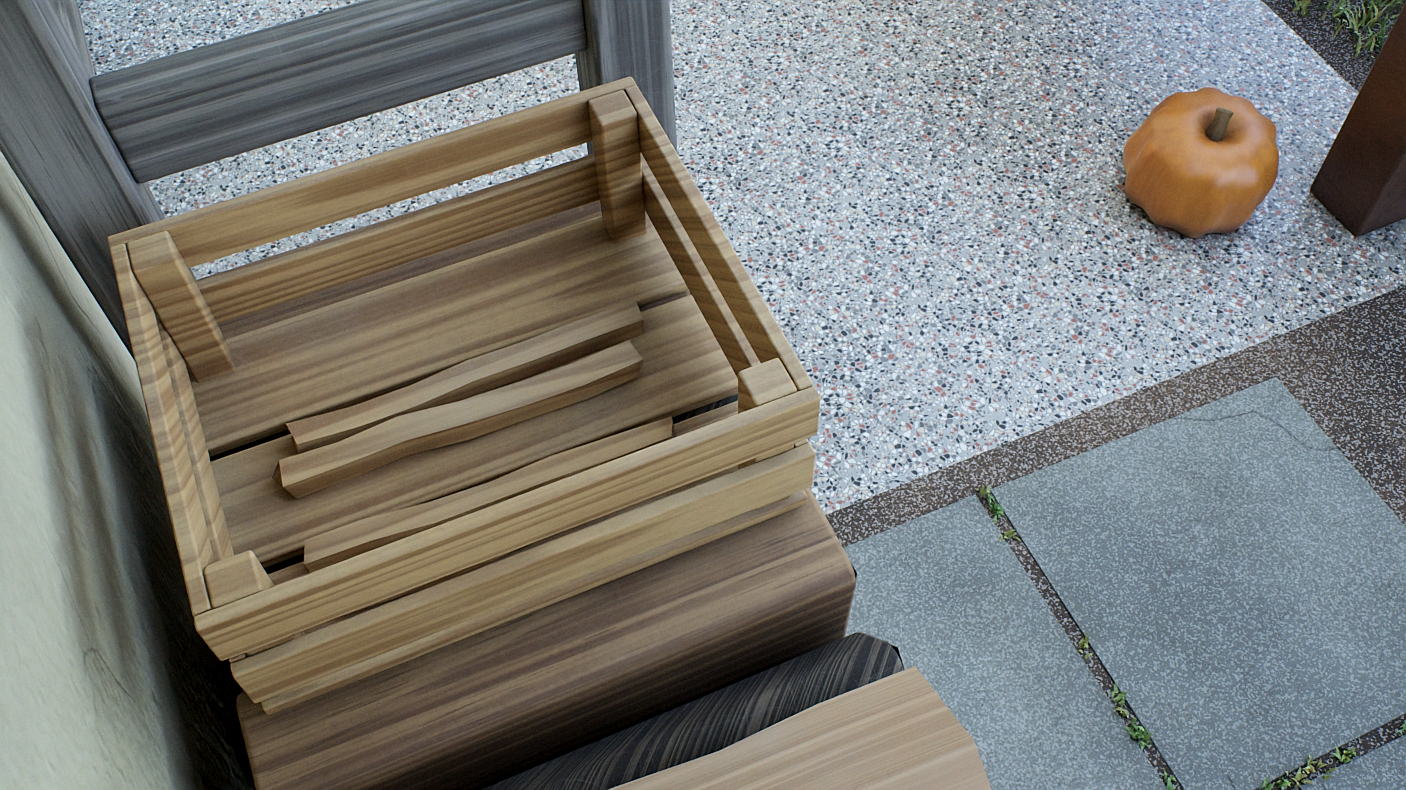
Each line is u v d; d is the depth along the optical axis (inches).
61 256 32.44
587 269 30.82
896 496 73.89
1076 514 72.86
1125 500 73.31
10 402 23.87
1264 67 93.30
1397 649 67.96
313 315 30.19
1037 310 81.25
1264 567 70.78
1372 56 93.13
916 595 70.27
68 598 23.07
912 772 22.14
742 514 26.99
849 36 96.06
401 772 25.04
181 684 28.82
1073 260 83.48
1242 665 67.63
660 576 26.83
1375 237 84.08
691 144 90.06
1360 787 63.97
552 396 28.13
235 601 21.84
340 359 29.46
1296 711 66.18
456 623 24.89
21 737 18.62
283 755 24.84
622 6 29.94
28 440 24.12
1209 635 68.61
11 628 19.79
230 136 28.90
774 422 23.95
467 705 25.33
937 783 22.24
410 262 31.95
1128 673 67.50
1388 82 77.04
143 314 25.58
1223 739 65.43
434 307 30.26
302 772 24.65
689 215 27.16
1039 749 65.35
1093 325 80.50
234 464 27.93
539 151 29.16
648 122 28.09
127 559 28.11
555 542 24.52
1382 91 77.70
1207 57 94.01
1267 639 68.42
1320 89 91.91
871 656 26.05
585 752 26.13
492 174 88.81
